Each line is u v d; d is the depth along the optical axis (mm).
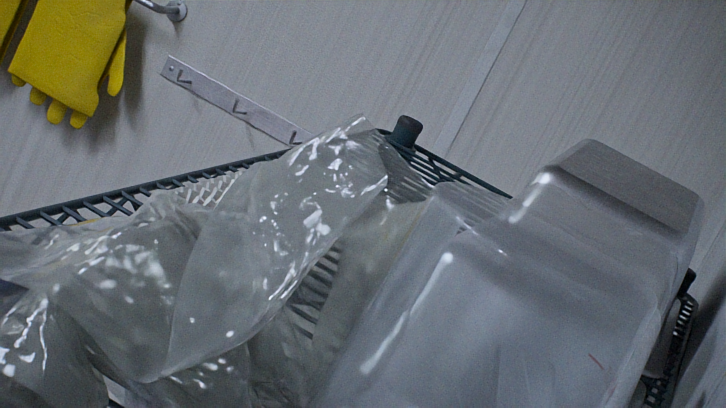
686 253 1035
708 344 978
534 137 1988
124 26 2062
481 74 1997
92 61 2073
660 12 1924
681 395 959
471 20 1995
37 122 2192
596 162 1171
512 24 1977
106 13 2060
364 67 2043
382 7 2027
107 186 2171
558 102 1974
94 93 2086
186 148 2130
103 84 2156
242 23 2086
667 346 1133
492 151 2006
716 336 947
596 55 1953
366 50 2040
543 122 1982
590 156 1187
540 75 1977
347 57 2048
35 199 2207
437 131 2024
